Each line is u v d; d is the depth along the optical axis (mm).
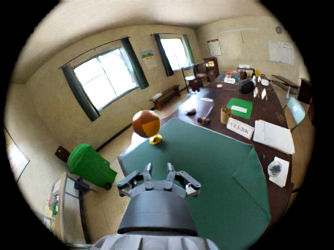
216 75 2978
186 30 2686
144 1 709
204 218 188
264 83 631
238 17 971
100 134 2111
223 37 2221
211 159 401
